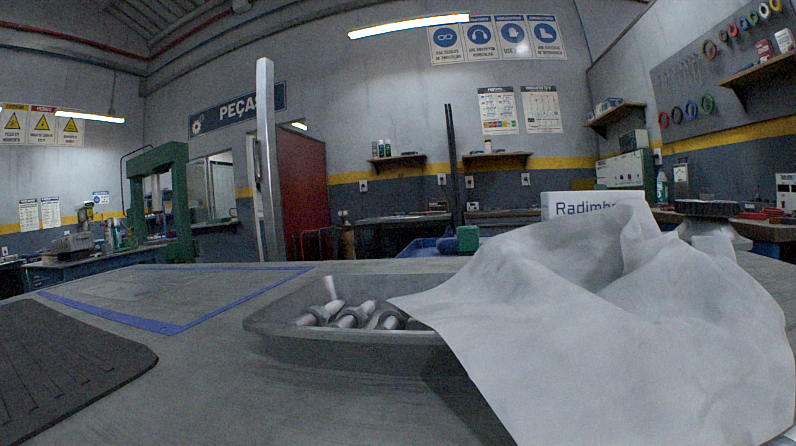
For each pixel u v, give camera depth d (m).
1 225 1.790
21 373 0.108
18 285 1.983
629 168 1.807
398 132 3.045
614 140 2.152
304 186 2.822
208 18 3.450
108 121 3.366
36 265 1.059
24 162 2.062
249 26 3.294
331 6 2.979
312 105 3.241
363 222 2.656
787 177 0.362
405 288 0.262
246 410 0.126
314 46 3.119
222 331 0.229
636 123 1.730
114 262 1.212
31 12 1.398
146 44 3.752
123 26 3.154
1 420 0.057
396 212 3.125
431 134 2.961
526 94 2.630
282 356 0.173
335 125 3.208
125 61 3.423
